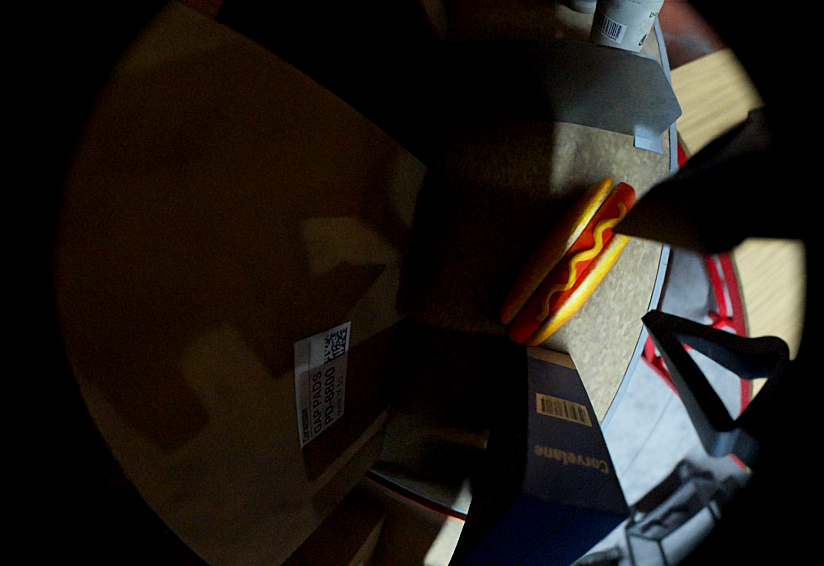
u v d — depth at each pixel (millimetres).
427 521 289
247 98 61
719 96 166
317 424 148
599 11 91
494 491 94
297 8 136
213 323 73
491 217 214
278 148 82
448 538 278
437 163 229
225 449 79
